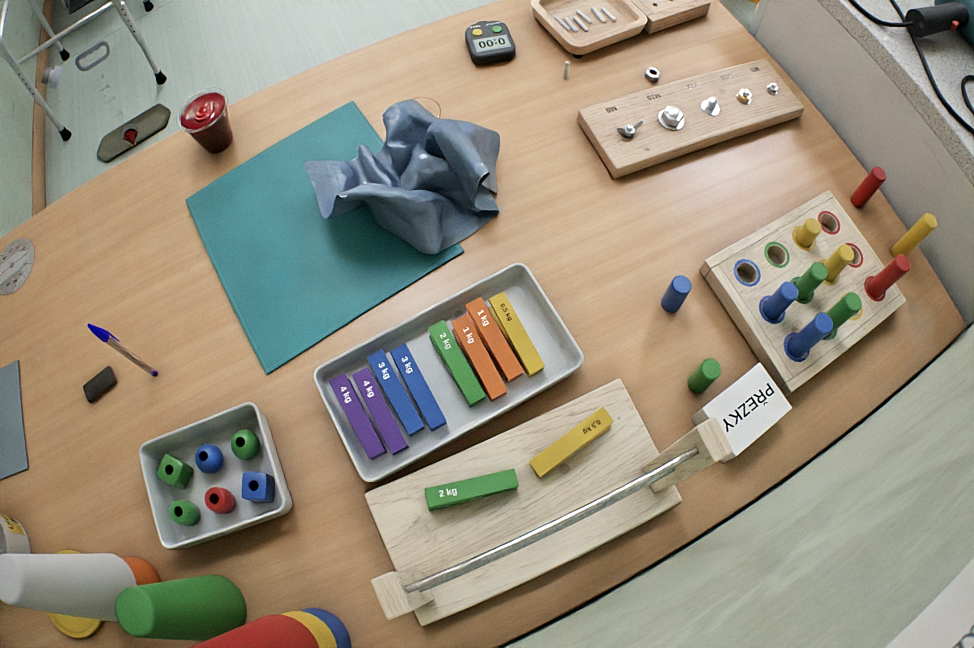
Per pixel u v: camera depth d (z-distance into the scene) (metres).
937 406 0.393
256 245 0.707
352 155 0.754
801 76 0.835
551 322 0.665
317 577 0.572
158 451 0.602
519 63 0.818
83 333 0.667
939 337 0.669
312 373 0.652
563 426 0.612
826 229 0.716
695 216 0.727
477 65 0.816
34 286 0.692
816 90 0.819
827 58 0.764
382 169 0.723
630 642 0.321
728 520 0.601
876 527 0.239
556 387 0.648
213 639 0.335
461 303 0.671
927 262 0.710
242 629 0.378
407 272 0.693
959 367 0.472
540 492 0.587
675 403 0.641
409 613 0.561
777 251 0.691
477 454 0.601
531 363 0.634
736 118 0.757
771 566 0.304
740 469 0.614
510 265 0.668
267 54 1.818
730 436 0.587
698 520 0.595
